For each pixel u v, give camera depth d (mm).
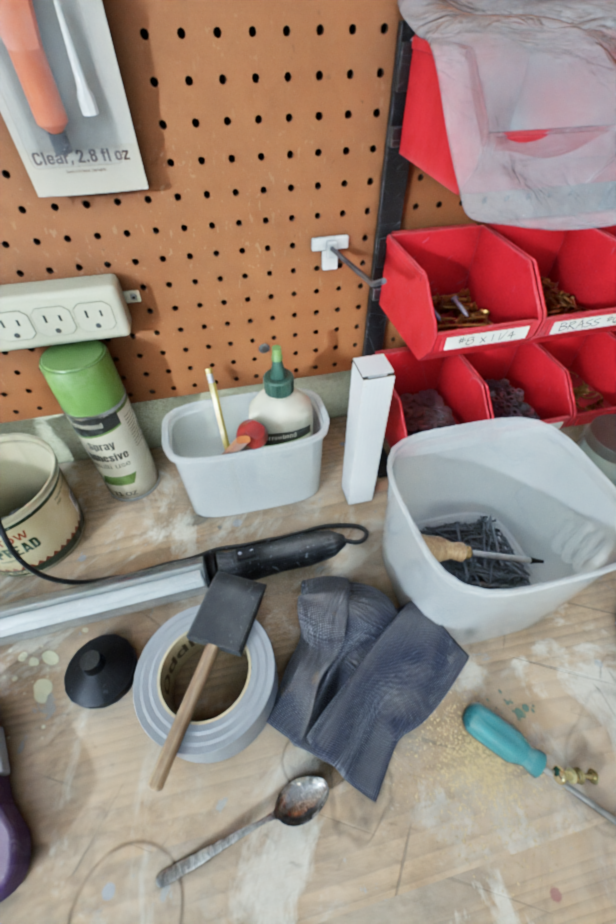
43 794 349
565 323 394
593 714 386
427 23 323
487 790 350
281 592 464
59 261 390
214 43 310
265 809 342
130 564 486
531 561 438
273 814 330
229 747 338
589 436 468
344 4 311
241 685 403
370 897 309
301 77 335
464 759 364
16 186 343
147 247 398
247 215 398
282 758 365
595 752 367
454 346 383
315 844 328
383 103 360
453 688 400
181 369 502
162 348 477
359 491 523
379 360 410
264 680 361
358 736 360
